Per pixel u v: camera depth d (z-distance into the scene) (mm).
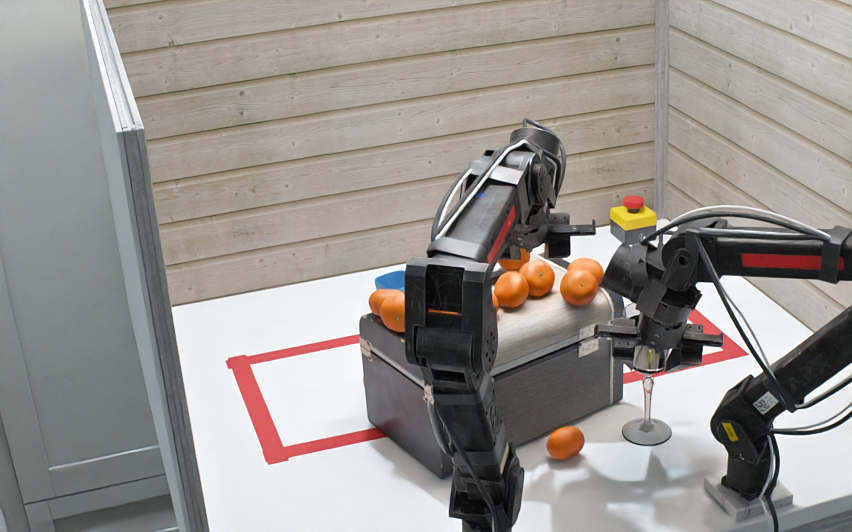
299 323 2142
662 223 2443
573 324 1731
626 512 1596
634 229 2347
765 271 1443
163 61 2053
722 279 2200
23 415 2465
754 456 1531
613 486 1651
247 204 2198
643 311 1556
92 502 2594
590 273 1730
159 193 2139
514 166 1421
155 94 2071
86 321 2445
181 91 2083
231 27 2068
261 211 2211
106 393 2519
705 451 1711
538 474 1689
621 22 2287
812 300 1987
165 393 1228
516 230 1535
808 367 1462
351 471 1722
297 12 2093
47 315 2412
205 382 1972
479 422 1349
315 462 1747
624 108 2359
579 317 1736
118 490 2604
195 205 2168
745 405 1520
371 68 2173
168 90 2075
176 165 2130
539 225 1525
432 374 1295
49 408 2488
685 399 1840
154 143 2103
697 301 1521
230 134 2139
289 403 1899
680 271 1486
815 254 1403
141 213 1148
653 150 2414
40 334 2422
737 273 1462
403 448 1758
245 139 2151
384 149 2239
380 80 2186
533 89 2285
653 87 2361
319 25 2114
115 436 2563
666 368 1682
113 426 2552
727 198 2206
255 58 2101
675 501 1610
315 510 1642
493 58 2236
